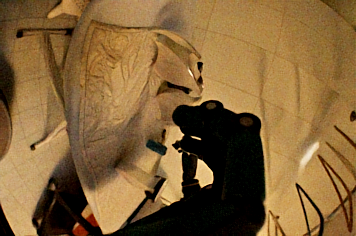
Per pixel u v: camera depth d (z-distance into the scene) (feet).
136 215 1.954
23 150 1.961
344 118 1.163
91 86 0.548
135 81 0.846
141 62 0.818
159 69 0.938
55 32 1.892
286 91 1.567
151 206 2.203
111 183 1.001
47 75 2.228
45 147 2.657
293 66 1.425
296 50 1.334
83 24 0.388
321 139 1.454
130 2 0.510
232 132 0.185
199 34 1.804
